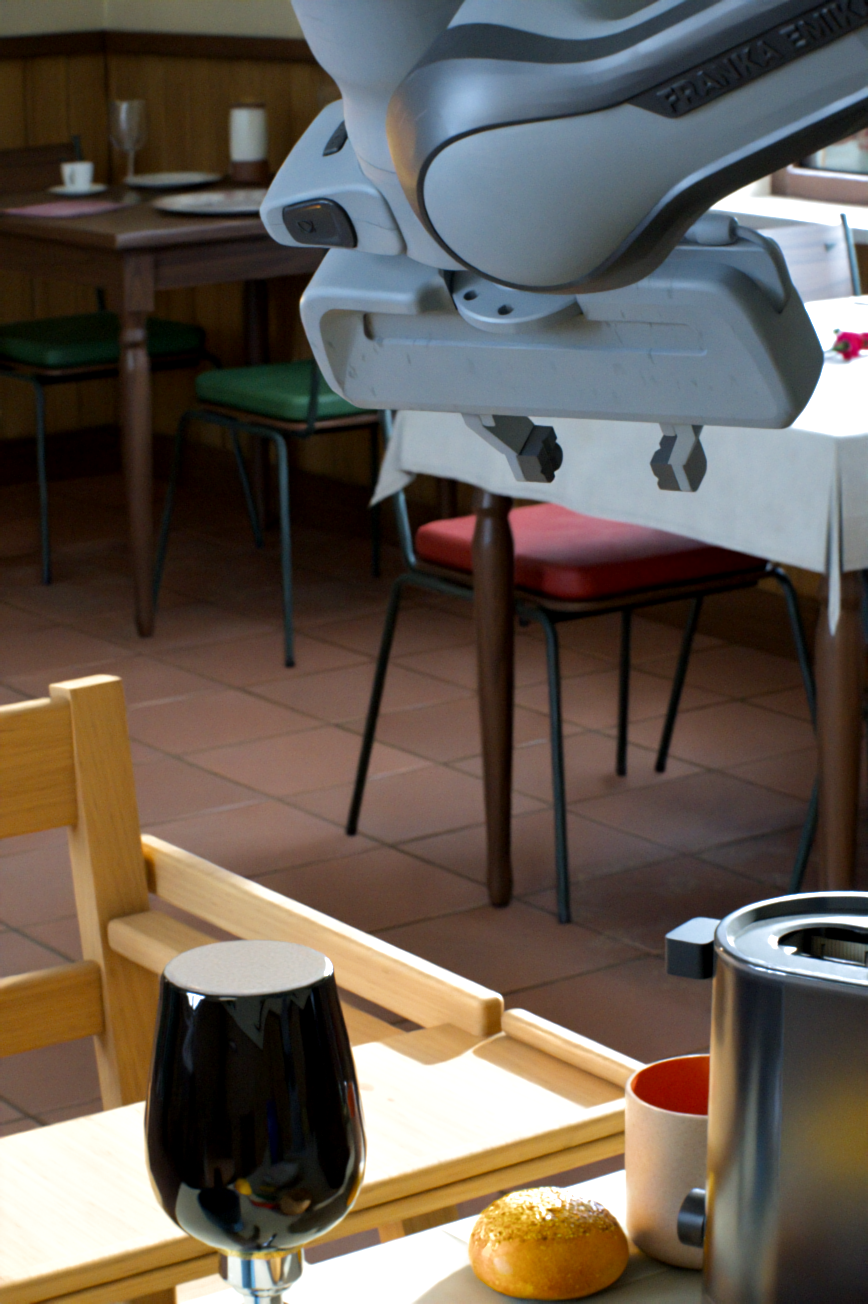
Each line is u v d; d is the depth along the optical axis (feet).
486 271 3.358
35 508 23.037
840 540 11.592
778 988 4.136
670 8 3.113
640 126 3.166
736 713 17.201
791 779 15.956
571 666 18.249
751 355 3.832
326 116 3.981
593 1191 5.063
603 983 13.156
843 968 4.177
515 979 13.233
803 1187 4.172
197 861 6.726
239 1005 4.179
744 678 17.916
